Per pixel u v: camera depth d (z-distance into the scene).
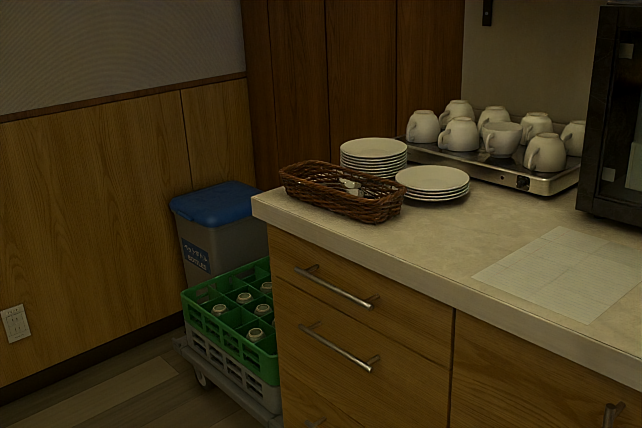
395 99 1.788
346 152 1.260
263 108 2.302
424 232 1.027
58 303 2.056
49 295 2.027
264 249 2.221
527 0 1.385
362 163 1.222
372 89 1.845
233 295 1.970
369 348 1.121
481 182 1.240
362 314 1.107
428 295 0.915
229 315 1.853
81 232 2.045
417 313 0.995
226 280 2.061
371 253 0.986
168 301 2.356
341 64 1.915
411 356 1.037
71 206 1.998
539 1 1.364
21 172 1.863
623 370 0.704
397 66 1.744
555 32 1.357
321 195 1.115
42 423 1.931
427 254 0.951
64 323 2.089
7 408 2.004
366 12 1.773
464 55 1.556
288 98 2.169
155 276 2.287
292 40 2.060
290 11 2.025
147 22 2.006
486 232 1.017
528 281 0.859
